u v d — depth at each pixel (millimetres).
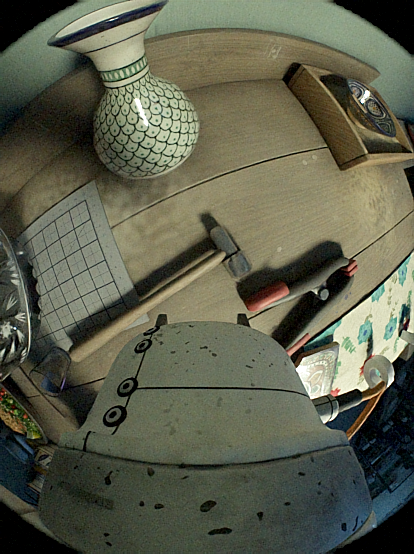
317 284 194
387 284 229
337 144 174
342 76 117
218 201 196
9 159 105
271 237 206
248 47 98
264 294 194
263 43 89
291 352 203
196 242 200
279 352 59
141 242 195
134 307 185
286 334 219
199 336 57
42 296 189
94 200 180
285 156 193
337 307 227
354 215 211
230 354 50
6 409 157
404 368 1132
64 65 54
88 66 69
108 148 106
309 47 82
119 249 194
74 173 175
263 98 177
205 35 74
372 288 230
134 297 199
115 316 200
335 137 169
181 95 93
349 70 109
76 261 188
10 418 152
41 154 143
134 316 184
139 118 87
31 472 249
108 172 180
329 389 230
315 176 199
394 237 223
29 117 79
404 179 211
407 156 144
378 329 241
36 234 177
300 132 189
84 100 110
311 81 129
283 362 54
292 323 223
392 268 231
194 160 187
